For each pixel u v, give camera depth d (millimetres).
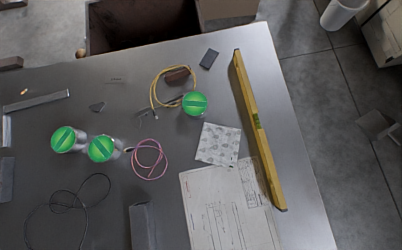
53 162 618
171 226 551
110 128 635
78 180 600
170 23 1402
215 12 1681
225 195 562
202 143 595
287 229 532
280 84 637
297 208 543
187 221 551
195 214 554
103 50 1209
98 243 552
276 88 634
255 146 592
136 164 601
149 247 488
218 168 582
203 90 648
